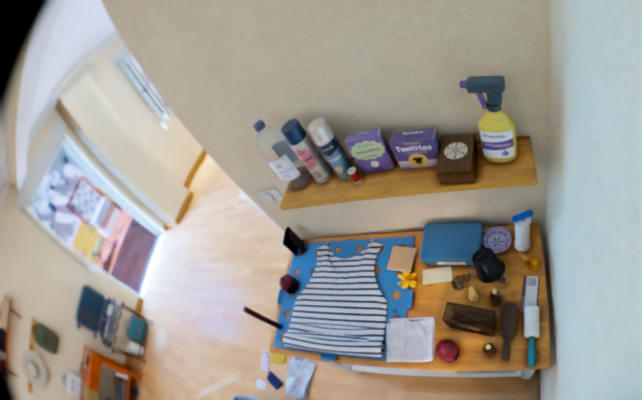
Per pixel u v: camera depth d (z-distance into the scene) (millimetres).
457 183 817
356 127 858
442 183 824
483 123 732
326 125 762
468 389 1667
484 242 1195
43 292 989
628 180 312
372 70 693
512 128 729
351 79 713
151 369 2080
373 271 1236
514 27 580
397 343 1070
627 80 263
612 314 390
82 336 1505
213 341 2130
